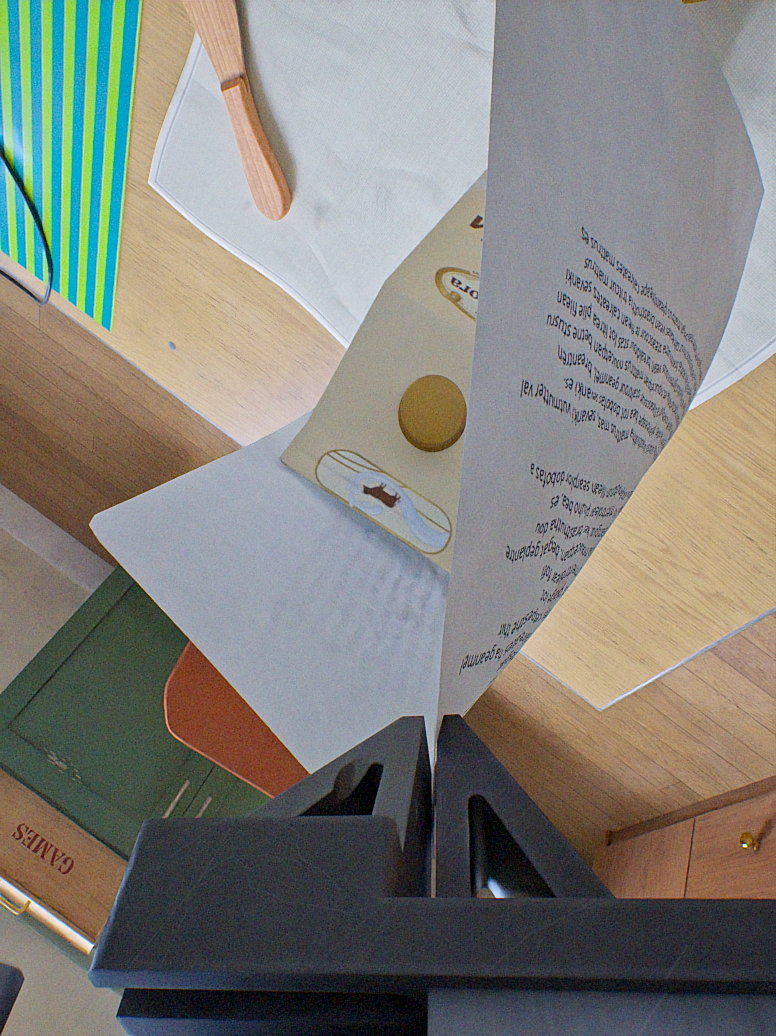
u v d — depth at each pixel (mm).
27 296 1845
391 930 70
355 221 461
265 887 75
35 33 483
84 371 1935
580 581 572
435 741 119
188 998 77
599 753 1950
